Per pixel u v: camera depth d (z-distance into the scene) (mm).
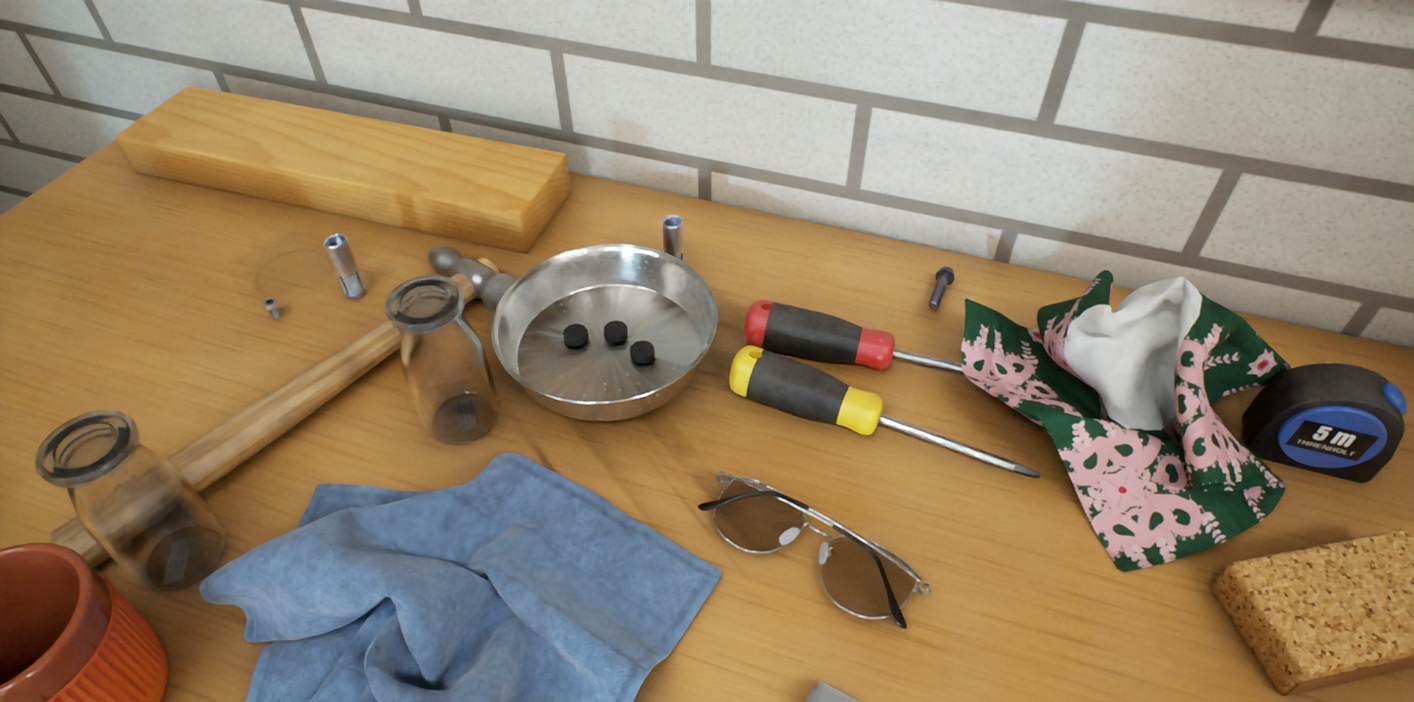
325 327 611
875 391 571
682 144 691
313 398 541
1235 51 510
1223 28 504
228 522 498
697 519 501
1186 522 485
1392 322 597
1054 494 514
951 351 597
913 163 634
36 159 1017
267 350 595
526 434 544
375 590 404
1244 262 602
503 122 738
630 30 635
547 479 512
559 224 694
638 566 472
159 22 790
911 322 617
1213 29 506
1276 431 512
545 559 473
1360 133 519
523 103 716
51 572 397
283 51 765
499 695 394
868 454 534
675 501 509
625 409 525
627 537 487
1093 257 639
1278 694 431
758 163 680
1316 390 493
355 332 607
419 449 535
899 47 576
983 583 473
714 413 557
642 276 618
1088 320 511
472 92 726
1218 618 459
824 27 584
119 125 918
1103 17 521
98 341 600
